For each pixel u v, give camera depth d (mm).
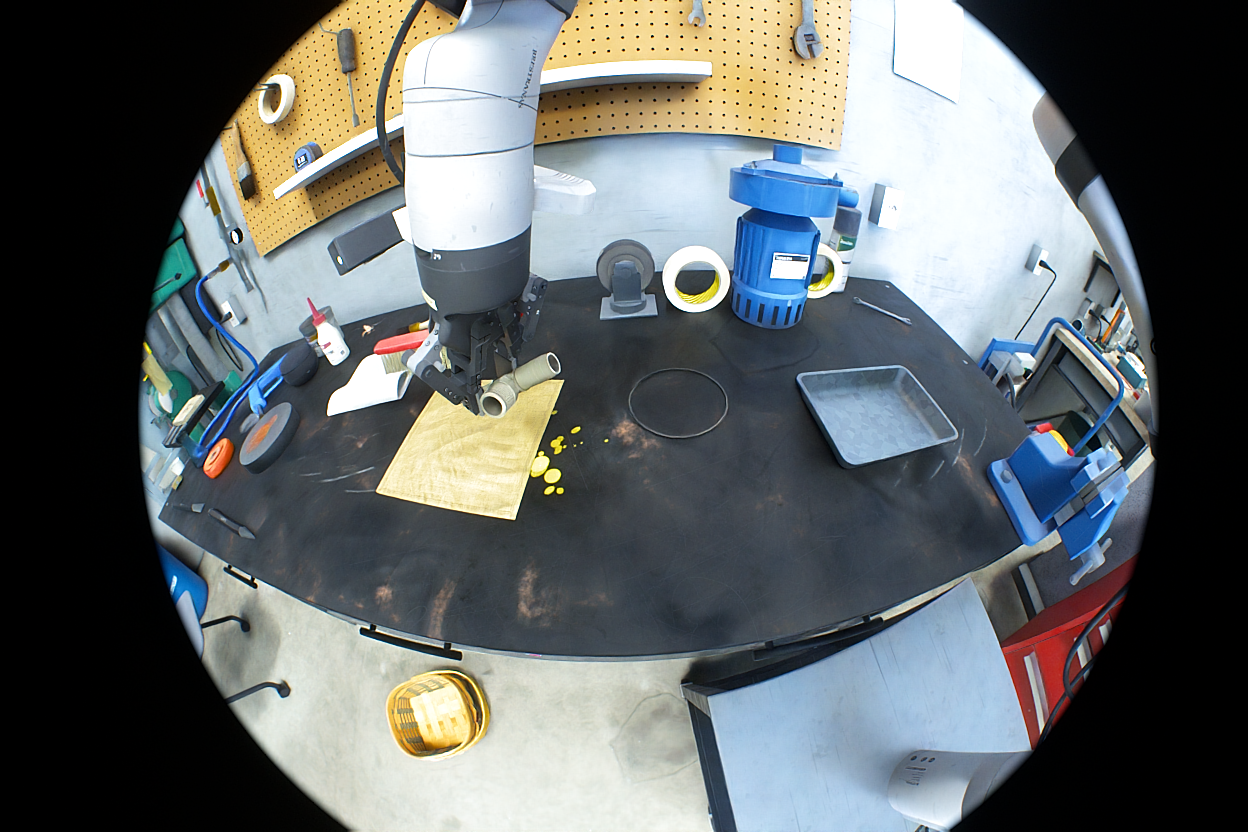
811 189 348
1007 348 747
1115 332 605
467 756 626
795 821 178
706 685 691
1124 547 329
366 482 342
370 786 437
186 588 533
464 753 632
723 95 430
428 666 830
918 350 499
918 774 156
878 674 294
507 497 331
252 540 255
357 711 637
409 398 452
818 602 245
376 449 381
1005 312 761
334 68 243
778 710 288
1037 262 560
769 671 690
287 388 512
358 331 650
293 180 325
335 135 352
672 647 230
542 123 452
